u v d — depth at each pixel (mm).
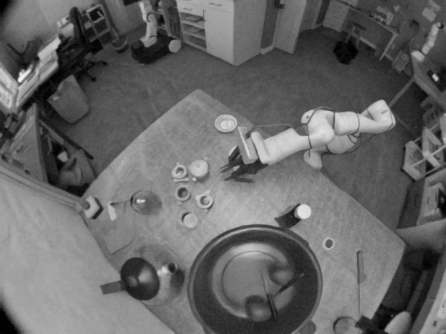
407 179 1509
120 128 1588
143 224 571
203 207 581
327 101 1891
